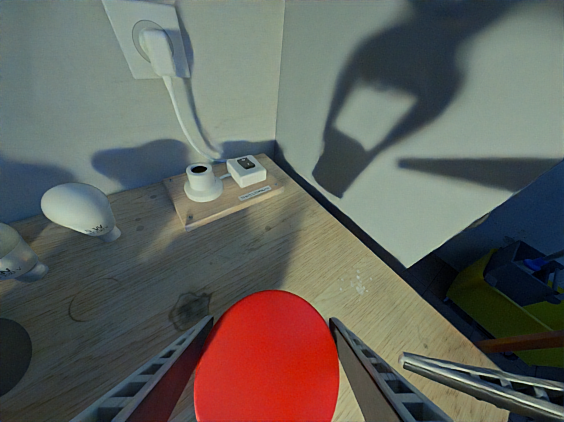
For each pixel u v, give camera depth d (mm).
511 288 907
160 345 219
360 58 267
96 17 229
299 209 396
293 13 324
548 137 168
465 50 187
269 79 410
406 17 212
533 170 182
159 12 251
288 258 315
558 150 167
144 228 321
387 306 280
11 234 202
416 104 236
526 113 173
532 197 966
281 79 410
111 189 364
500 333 994
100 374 197
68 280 253
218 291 266
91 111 279
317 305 269
